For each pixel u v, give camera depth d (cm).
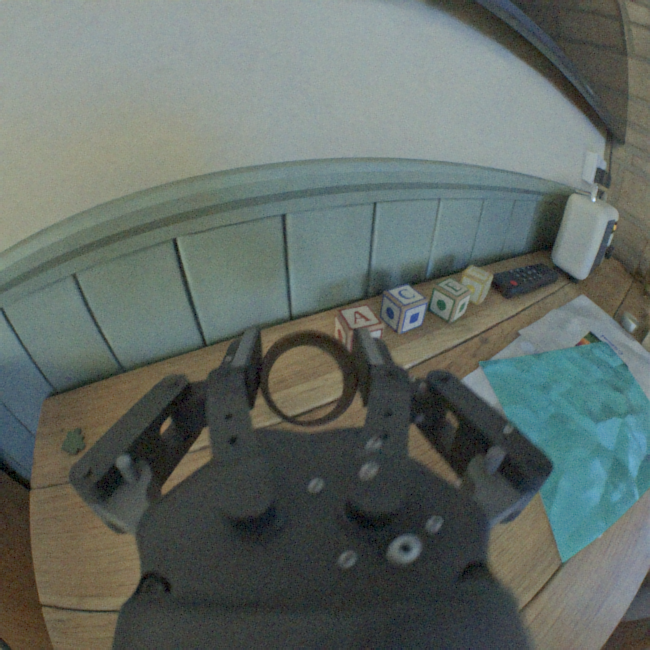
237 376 10.0
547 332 27.8
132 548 11.8
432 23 16.3
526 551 11.5
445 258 37.1
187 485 5.7
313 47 15.7
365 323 24.1
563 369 23.2
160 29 10.0
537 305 32.7
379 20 15.2
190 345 27.1
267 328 28.9
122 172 15.8
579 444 16.6
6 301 13.9
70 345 20.1
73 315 19.0
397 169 24.0
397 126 23.4
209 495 5.5
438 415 10.0
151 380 23.1
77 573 8.8
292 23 13.6
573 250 35.8
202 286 24.2
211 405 7.7
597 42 13.6
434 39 17.7
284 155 21.2
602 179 40.6
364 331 13.8
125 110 13.1
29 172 11.1
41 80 7.1
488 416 7.9
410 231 31.4
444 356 25.8
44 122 9.6
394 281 35.1
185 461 17.5
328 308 32.8
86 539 11.1
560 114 30.5
